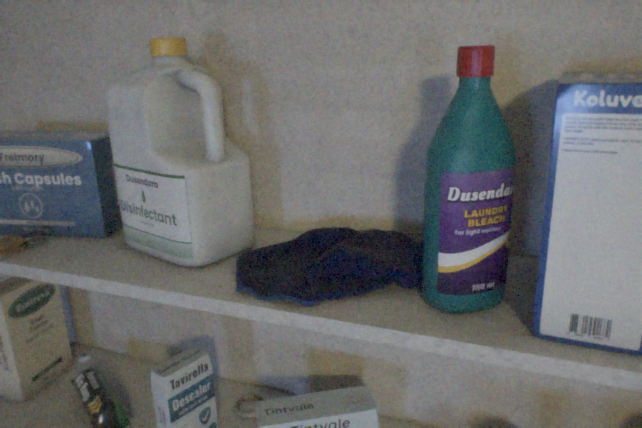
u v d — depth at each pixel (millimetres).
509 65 657
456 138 514
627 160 438
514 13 638
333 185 795
